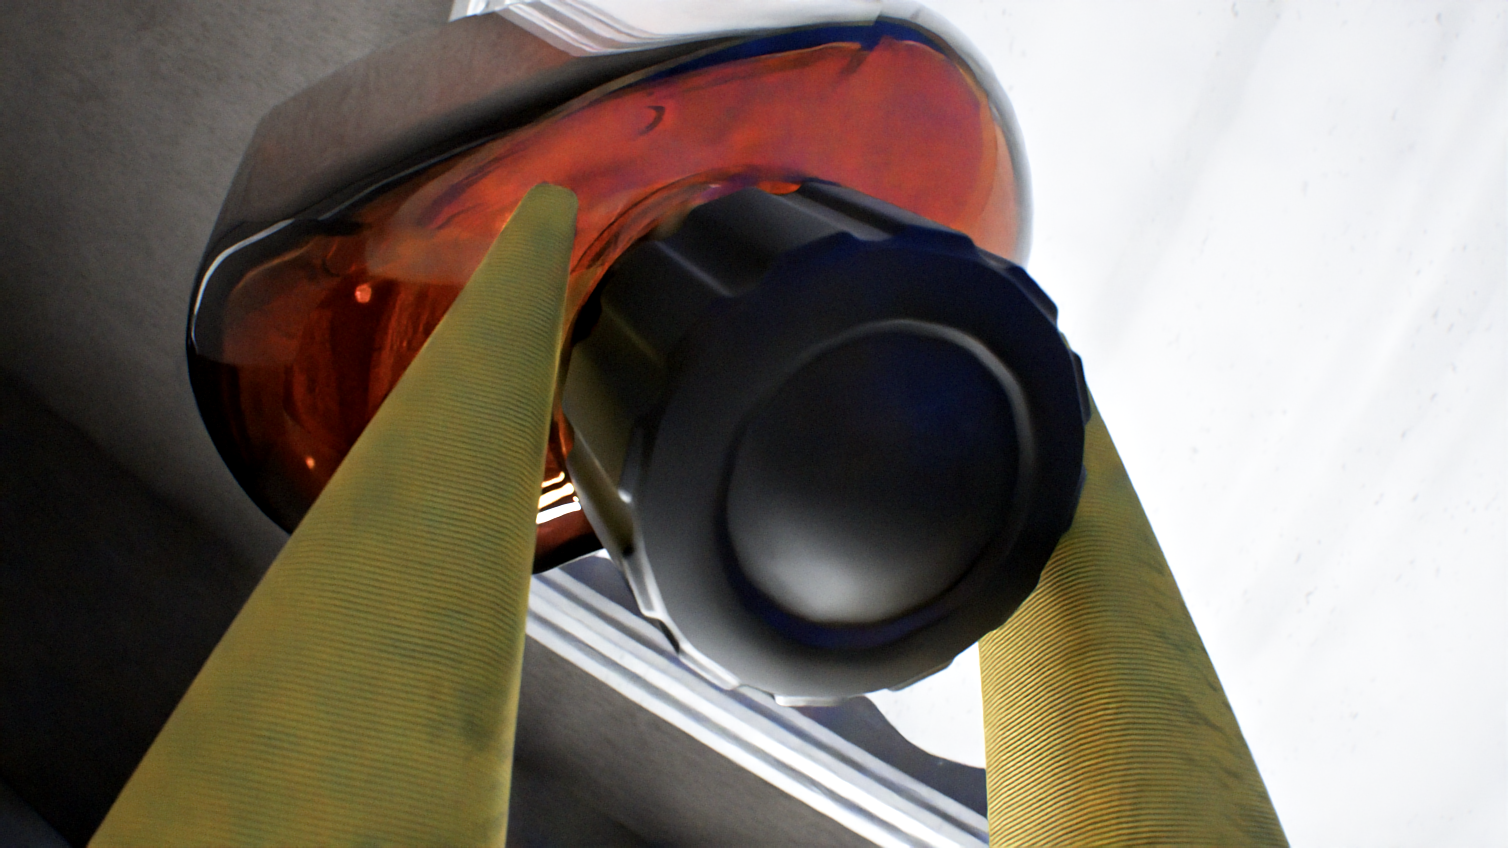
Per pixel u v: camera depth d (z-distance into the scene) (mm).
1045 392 77
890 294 72
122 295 1198
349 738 58
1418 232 641
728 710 901
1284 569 752
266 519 1216
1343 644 749
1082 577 83
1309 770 794
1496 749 721
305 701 58
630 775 1125
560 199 85
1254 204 672
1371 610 733
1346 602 727
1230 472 738
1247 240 683
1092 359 755
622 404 73
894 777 898
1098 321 749
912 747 911
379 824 56
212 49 1027
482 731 62
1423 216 634
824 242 71
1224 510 747
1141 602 82
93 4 1075
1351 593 724
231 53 1019
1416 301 665
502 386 74
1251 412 721
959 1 705
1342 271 662
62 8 1097
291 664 59
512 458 71
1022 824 80
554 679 1119
